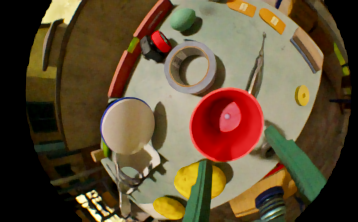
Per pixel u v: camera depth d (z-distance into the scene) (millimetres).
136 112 206
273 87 181
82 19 287
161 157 272
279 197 151
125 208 255
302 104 135
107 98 934
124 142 181
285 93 168
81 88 576
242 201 283
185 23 212
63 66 321
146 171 269
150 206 302
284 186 204
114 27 574
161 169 272
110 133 160
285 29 157
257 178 174
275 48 176
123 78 308
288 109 163
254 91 171
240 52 209
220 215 804
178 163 253
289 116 161
